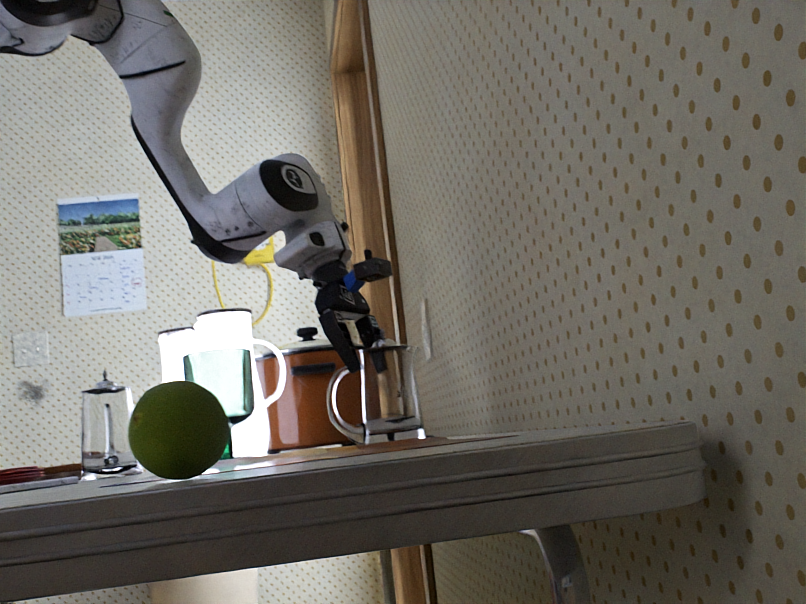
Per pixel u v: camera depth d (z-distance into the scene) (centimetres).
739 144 53.7
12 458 311.3
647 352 70.3
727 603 61.0
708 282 59.3
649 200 67.2
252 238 131.5
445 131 139.7
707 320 59.9
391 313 314.3
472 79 118.9
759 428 54.6
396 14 176.0
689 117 59.7
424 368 183.9
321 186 139.1
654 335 68.7
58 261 323.4
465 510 48.1
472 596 154.9
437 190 151.1
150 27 120.4
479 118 117.2
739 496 57.9
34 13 110.5
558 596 57.0
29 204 325.2
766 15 49.6
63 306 321.2
